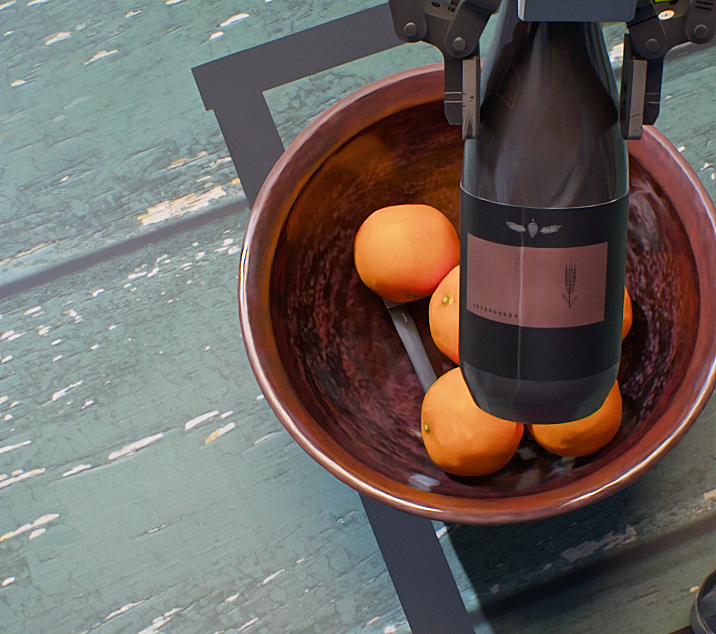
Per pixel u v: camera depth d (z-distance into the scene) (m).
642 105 0.566
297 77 1.000
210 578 0.890
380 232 0.816
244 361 0.935
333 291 0.850
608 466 0.749
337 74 1.000
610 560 0.886
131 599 0.887
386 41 1.007
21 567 0.895
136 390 0.931
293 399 0.764
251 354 0.763
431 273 0.815
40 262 0.962
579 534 0.892
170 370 0.934
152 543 0.898
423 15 0.546
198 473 0.912
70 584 0.891
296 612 0.882
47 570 0.894
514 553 0.889
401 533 0.895
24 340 0.944
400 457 0.810
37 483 0.913
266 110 0.992
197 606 0.885
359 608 0.881
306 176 0.809
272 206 0.795
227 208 0.970
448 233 0.821
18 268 0.961
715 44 1.000
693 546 0.887
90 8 1.024
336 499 0.904
